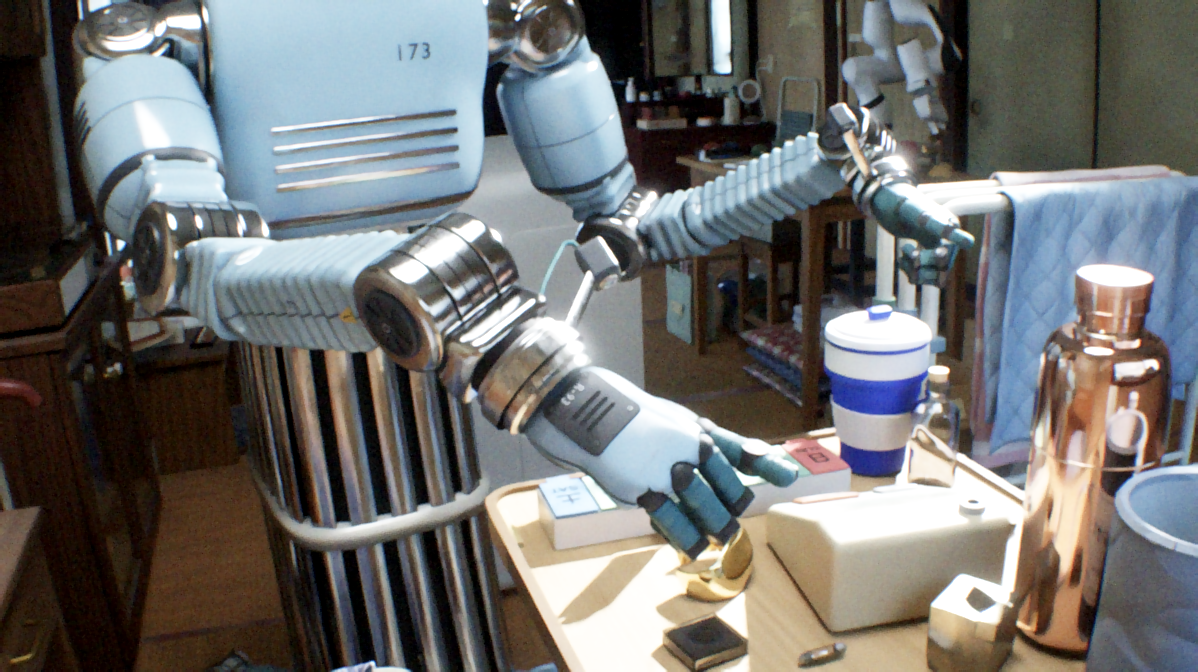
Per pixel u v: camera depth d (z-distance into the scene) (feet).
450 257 1.729
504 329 1.709
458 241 1.751
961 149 13.608
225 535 8.042
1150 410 1.701
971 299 13.693
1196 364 4.169
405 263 1.701
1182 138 9.683
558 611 2.208
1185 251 3.937
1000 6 12.294
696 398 10.556
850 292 11.878
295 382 3.445
